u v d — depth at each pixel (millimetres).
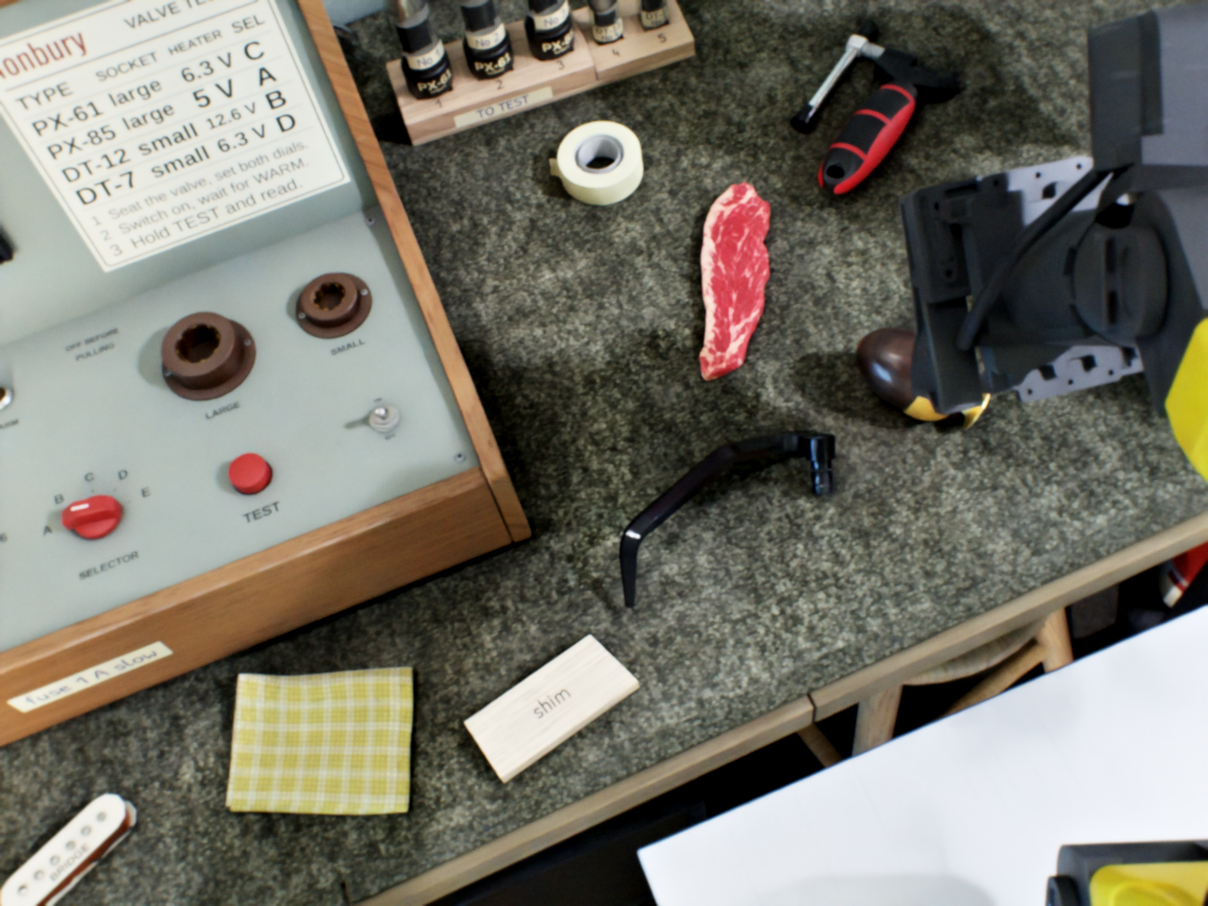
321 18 712
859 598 760
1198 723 761
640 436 822
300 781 742
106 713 782
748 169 904
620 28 940
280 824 740
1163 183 457
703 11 972
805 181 894
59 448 762
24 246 758
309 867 728
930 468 791
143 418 765
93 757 770
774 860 754
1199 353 406
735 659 752
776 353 838
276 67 729
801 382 826
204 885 730
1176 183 456
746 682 746
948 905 733
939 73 922
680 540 788
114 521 731
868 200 881
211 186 768
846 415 813
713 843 762
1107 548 757
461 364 747
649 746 736
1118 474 775
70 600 718
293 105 748
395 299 782
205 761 762
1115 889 563
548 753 741
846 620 755
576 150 908
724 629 761
